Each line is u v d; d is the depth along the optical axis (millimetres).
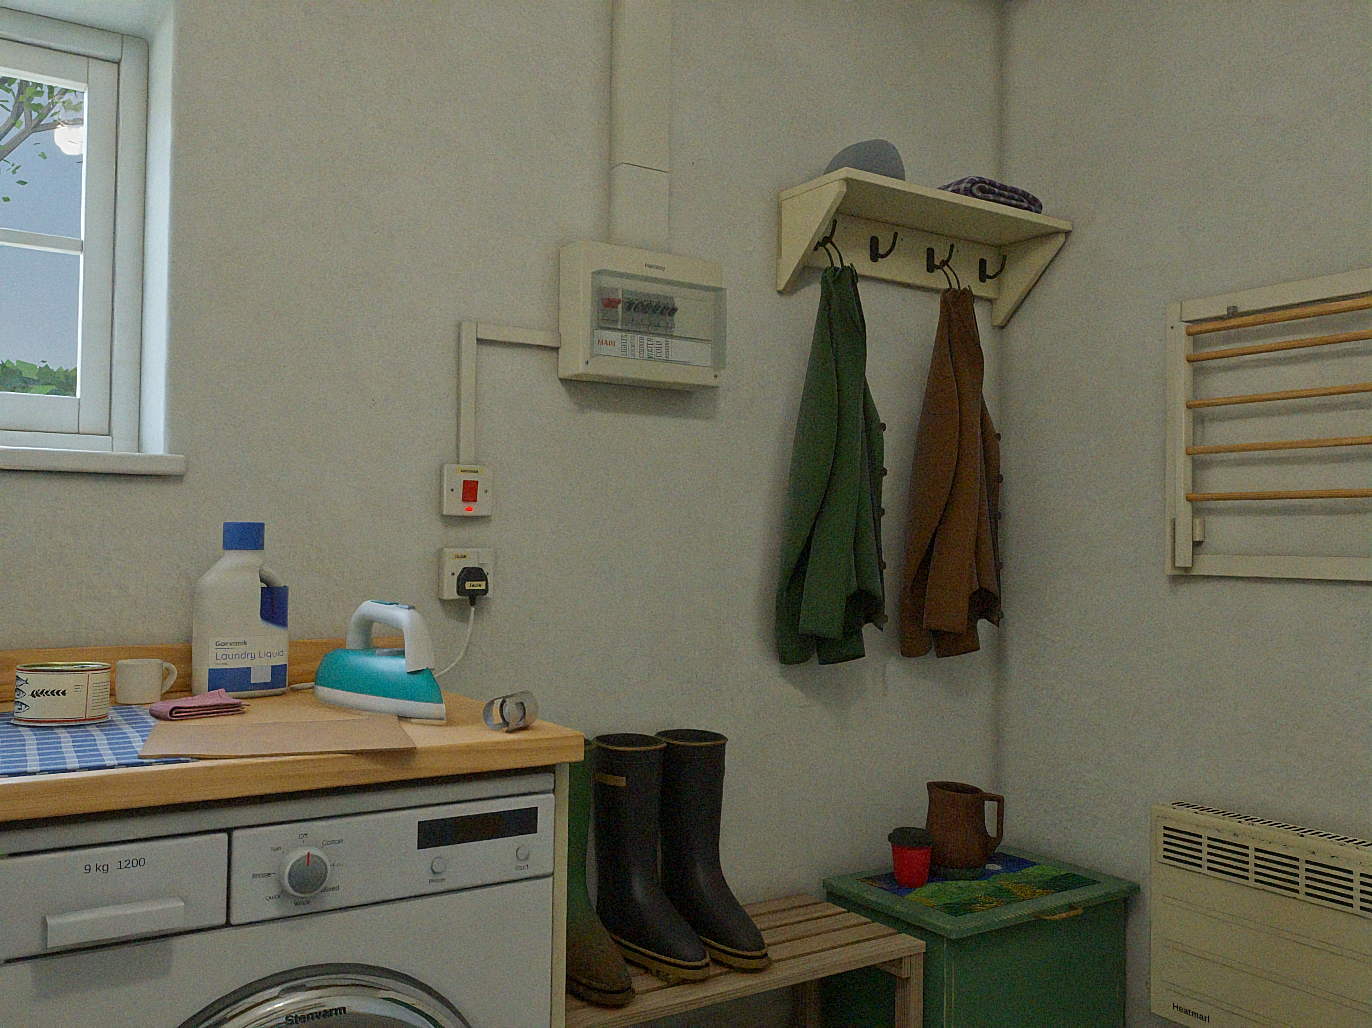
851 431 2273
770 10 2381
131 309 1925
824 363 2283
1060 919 2282
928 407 2490
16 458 1619
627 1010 1783
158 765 1184
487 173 2036
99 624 1695
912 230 2561
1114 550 2466
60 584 1668
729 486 2310
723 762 2114
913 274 2561
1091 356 2526
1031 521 2651
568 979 1837
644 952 1938
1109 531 2477
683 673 2246
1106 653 2476
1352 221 2073
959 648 2520
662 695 2219
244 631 1668
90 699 1413
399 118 1951
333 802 1278
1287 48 2179
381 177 1933
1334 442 2038
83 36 1892
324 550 1874
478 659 2016
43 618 1656
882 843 2520
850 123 2496
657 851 2209
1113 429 2475
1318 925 1987
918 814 2579
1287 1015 2027
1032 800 2629
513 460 2056
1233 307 2223
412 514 1954
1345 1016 1946
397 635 1938
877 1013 2252
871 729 2506
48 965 1128
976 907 2199
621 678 2171
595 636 2142
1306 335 2136
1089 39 2551
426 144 1976
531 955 1408
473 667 2011
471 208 2019
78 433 1905
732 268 2321
